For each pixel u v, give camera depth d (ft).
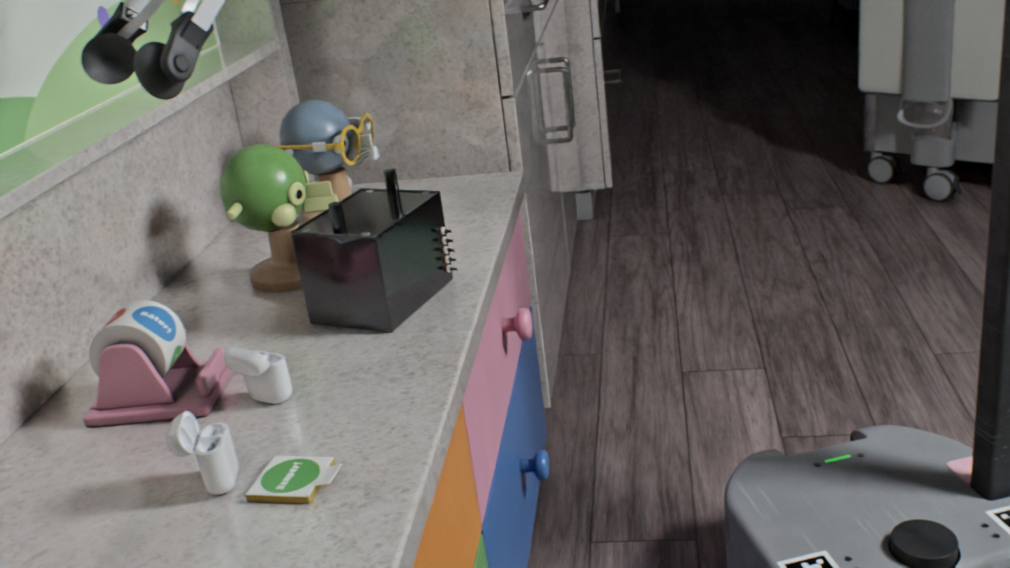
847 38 14.531
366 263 3.113
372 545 2.203
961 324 6.338
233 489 2.471
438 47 4.676
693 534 4.766
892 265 7.262
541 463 4.144
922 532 3.725
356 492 2.397
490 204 4.237
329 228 3.193
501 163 4.868
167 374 3.014
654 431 5.623
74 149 2.853
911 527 3.758
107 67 2.488
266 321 3.388
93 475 2.608
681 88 12.929
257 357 2.724
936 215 8.028
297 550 2.218
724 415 5.689
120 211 3.509
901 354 6.083
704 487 5.094
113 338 2.799
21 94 2.995
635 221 8.697
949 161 8.162
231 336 3.309
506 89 4.726
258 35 4.377
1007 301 3.597
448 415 2.718
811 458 4.318
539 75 5.900
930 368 5.895
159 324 2.860
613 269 7.791
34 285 3.001
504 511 3.740
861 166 9.325
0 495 2.572
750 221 8.381
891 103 8.520
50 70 3.145
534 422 4.719
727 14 17.488
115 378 2.811
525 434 4.404
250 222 3.544
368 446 2.581
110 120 3.169
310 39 4.727
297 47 4.749
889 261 7.331
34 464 2.696
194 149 4.105
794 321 6.641
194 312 3.534
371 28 4.674
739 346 6.414
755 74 13.158
